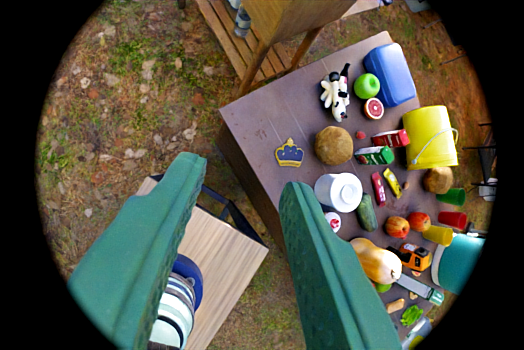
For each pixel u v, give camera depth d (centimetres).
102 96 116.6
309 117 62.1
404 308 76.4
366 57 66.0
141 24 122.0
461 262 67.1
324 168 63.7
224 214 125.7
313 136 62.5
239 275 54.6
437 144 59.0
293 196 8.2
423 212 77.7
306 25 73.2
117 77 118.9
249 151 56.9
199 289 47.2
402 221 65.7
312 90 62.4
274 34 67.0
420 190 76.9
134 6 119.9
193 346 50.9
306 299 5.2
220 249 53.1
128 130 121.8
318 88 63.0
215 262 52.7
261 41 79.9
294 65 126.4
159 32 125.7
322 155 56.9
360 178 67.8
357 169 67.4
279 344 152.0
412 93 65.4
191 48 131.9
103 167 117.5
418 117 62.7
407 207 74.7
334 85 57.1
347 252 5.7
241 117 56.1
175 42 129.1
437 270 76.9
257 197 92.1
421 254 56.5
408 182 74.7
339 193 54.3
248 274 55.3
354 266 5.3
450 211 77.6
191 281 45.8
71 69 109.5
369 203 62.5
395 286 74.0
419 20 199.8
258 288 146.8
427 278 80.2
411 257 60.3
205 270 52.0
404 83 64.3
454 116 214.4
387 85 63.1
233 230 54.1
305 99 61.7
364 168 68.2
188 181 6.3
